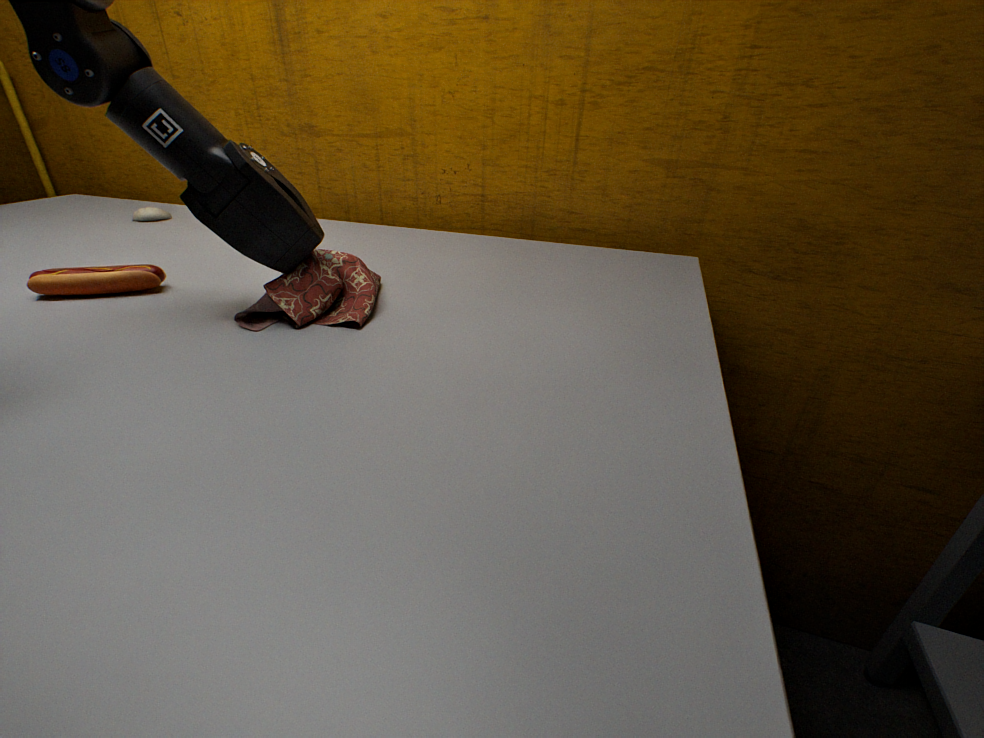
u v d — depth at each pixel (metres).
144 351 0.481
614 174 0.865
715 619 0.240
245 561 0.265
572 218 0.925
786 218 0.808
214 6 0.970
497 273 0.722
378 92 0.939
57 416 0.381
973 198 0.717
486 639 0.229
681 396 0.425
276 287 0.540
